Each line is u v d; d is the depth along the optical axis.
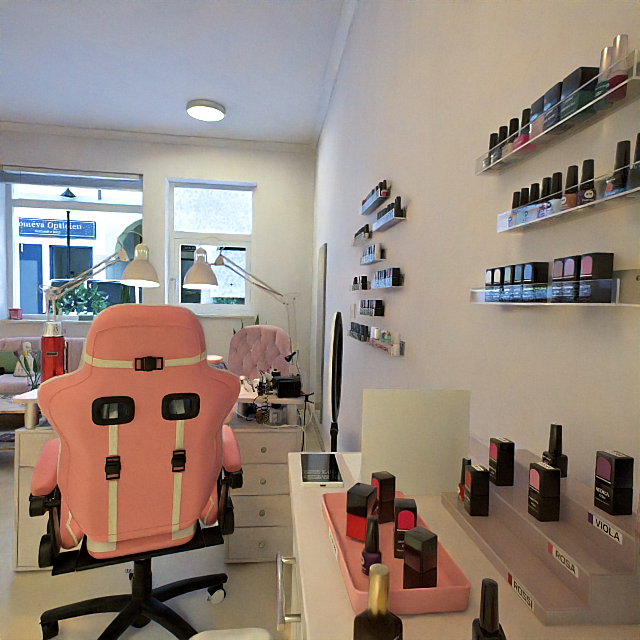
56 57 3.355
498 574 0.545
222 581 1.862
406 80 1.568
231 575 2.042
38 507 1.289
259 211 4.992
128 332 1.154
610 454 0.526
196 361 1.240
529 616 0.476
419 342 1.365
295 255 5.058
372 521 0.521
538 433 0.759
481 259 0.974
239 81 3.592
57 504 1.320
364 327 2.054
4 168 4.733
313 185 5.041
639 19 0.578
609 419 0.605
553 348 0.723
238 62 3.312
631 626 0.470
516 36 0.863
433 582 0.492
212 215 5.134
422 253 1.355
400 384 1.554
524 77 0.830
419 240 1.385
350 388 2.515
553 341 0.723
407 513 0.559
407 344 1.484
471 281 1.020
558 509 0.569
